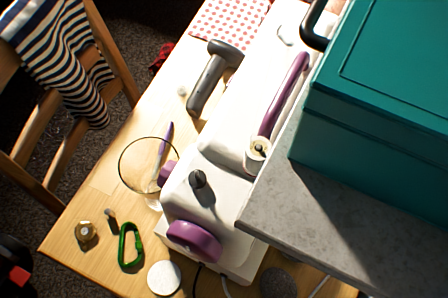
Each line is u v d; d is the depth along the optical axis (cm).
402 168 29.6
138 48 188.7
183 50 94.9
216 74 84.8
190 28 97.3
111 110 176.4
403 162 28.9
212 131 55.1
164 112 88.8
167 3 198.6
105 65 103.4
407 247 33.5
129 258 77.0
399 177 30.7
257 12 98.9
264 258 77.0
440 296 32.1
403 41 27.6
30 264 152.0
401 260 33.1
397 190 32.3
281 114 56.1
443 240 33.7
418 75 26.6
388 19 28.3
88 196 81.6
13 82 181.6
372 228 34.1
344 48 27.4
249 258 68.2
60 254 77.3
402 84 26.4
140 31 192.3
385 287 32.3
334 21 62.7
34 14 78.4
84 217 80.0
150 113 88.6
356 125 27.9
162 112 88.7
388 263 33.0
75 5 86.1
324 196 35.1
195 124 87.7
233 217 52.0
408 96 26.0
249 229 34.3
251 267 67.7
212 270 76.2
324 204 34.9
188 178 52.7
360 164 31.6
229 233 51.8
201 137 55.4
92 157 168.2
